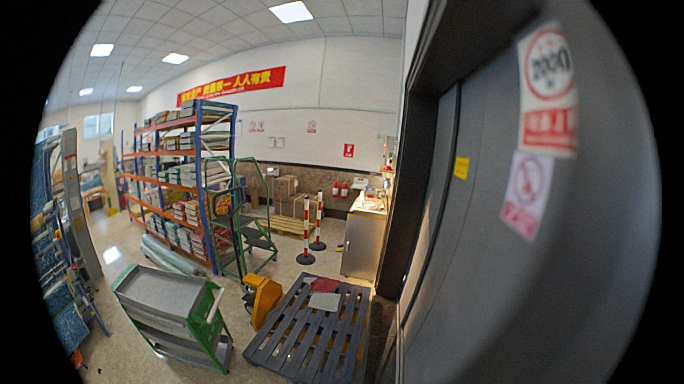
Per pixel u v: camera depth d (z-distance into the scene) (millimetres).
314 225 3566
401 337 1507
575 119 63
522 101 376
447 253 1036
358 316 1578
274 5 1852
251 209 4132
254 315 1332
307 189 4098
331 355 1166
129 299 541
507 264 429
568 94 64
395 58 3003
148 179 1863
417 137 1541
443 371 558
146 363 584
